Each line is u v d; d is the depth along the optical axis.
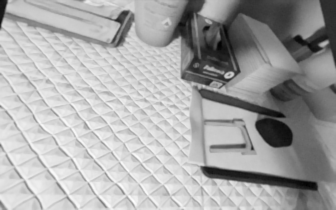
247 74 0.261
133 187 0.159
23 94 0.173
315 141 0.271
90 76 0.219
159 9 0.230
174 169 0.185
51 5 0.257
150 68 0.274
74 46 0.240
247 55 0.269
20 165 0.138
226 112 0.275
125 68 0.252
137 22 0.277
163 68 0.287
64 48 0.231
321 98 0.380
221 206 0.180
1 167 0.133
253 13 0.347
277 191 0.221
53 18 0.241
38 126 0.160
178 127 0.223
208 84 0.298
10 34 0.211
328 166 0.246
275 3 0.322
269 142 0.258
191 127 0.187
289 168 0.250
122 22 0.320
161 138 0.203
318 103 0.385
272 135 0.248
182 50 0.322
